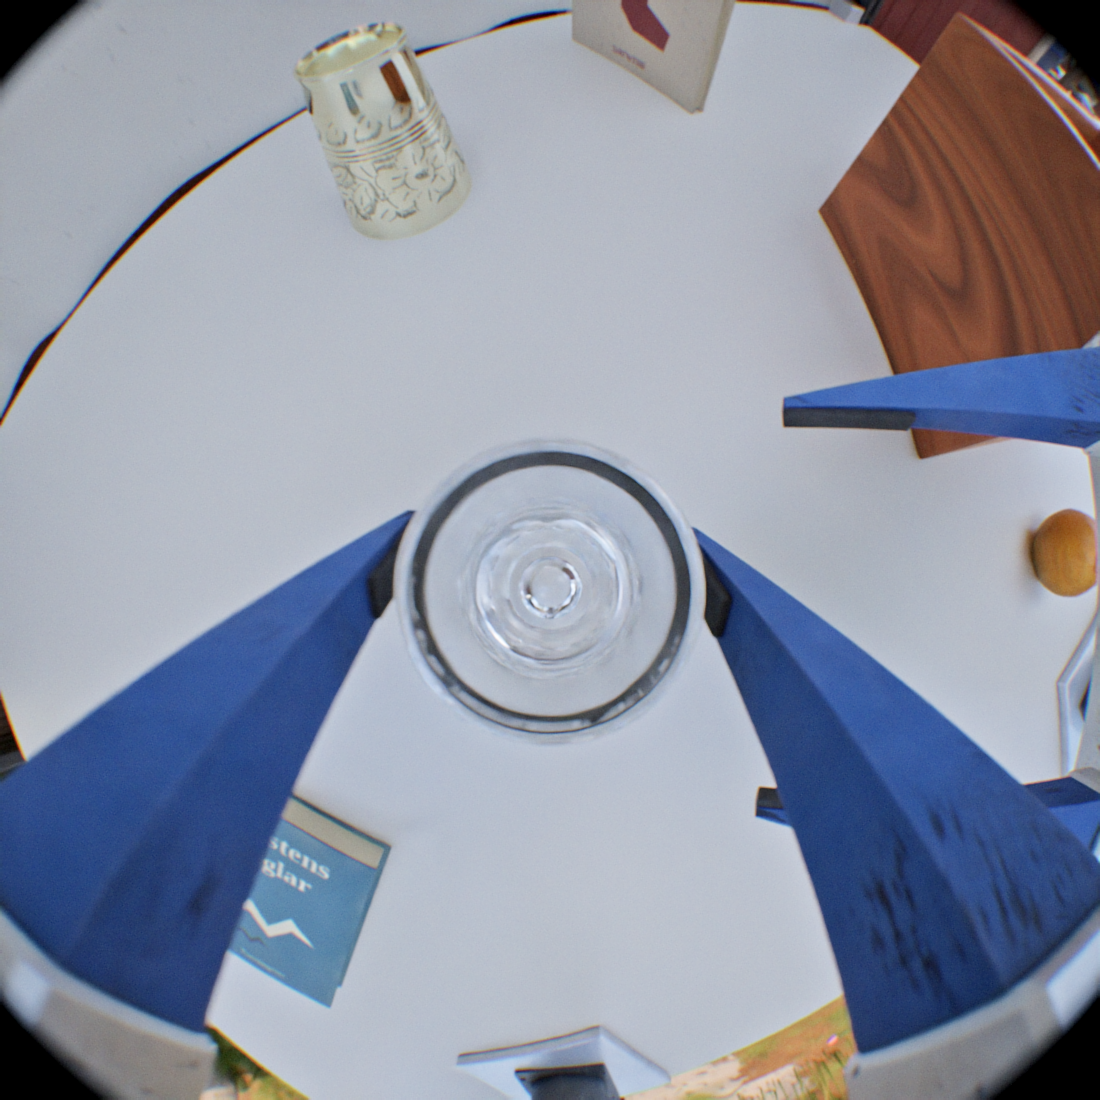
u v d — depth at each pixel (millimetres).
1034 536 223
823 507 230
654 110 245
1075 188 51
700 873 222
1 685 244
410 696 232
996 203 99
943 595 225
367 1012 221
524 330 238
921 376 72
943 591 225
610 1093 193
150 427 244
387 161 181
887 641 225
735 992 215
